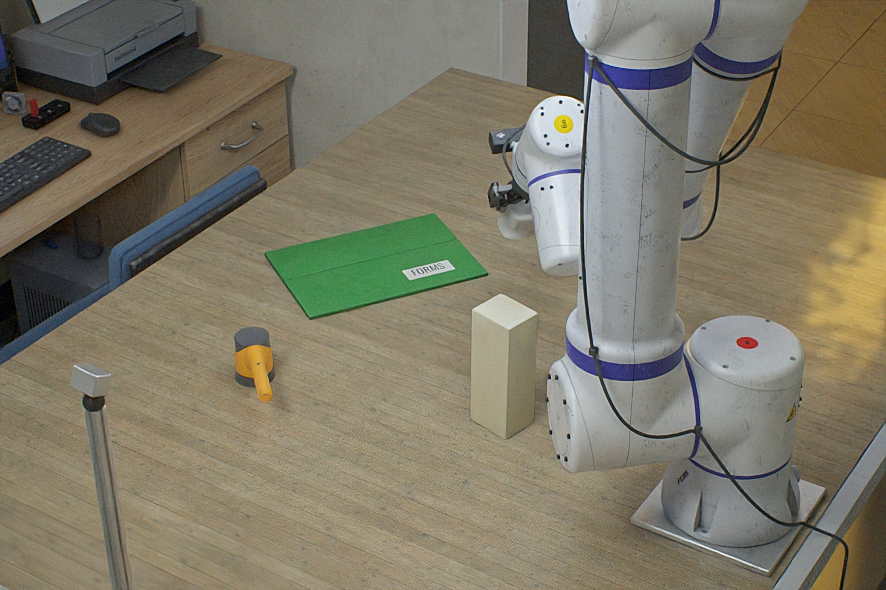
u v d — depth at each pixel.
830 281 2.887
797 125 5.416
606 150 1.965
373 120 3.453
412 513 2.355
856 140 5.319
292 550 2.289
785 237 3.020
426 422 2.542
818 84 5.688
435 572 2.247
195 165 3.880
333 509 2.364
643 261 2.029
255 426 2.536
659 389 2.124
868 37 6.034
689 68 1.933
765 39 1.939
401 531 2.321
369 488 2.404
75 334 2.762
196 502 2.380
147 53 4.035
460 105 3.512
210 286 2.890
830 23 6.149
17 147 3.713
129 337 2.753
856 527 3.329
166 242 3.078
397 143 3.361
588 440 2.140
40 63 3.921
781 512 2.268
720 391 2.162
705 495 2.264
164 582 2.235
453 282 2.886
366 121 4.094
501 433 2.501
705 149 2.197
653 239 2.016
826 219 3.076
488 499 2.380
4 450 2.490
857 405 2.570
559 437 2.217
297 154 4.274
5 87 3.913
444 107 3.504
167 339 2.747
